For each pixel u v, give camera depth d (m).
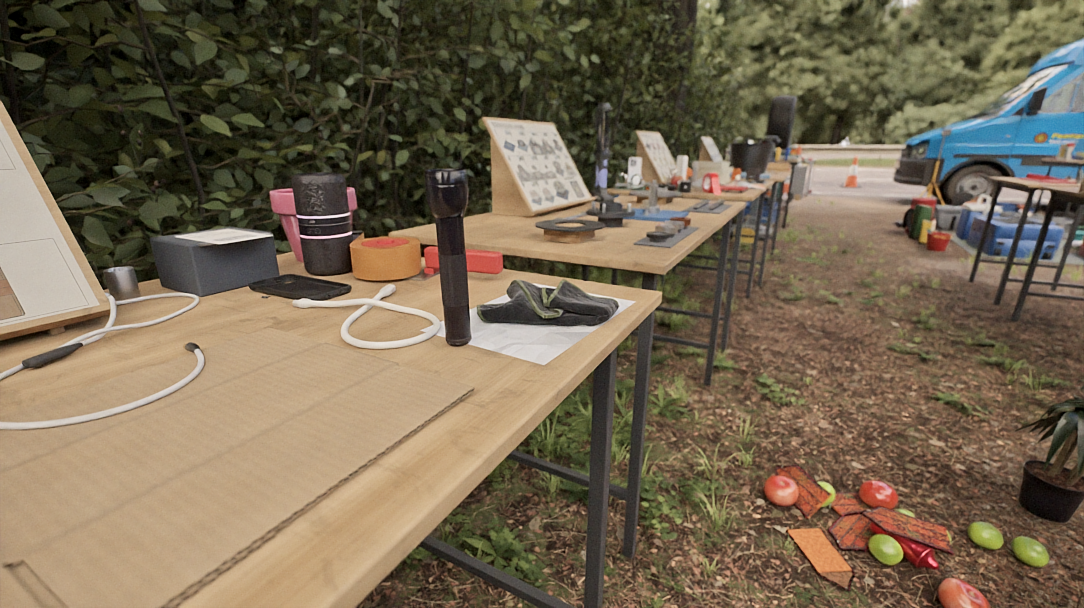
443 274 0.478
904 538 1.163
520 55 1.918
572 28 2.573
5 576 0.227
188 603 0.221
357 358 0.460
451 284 0.479
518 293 0.585
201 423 0.351
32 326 0.500
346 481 0.302
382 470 0.313
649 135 2.725
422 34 2.092
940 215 5.816
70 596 0.217
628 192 2.285
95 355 0.482
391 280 0.754
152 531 0.253
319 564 0.242
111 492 0.281
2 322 0.494
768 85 30.825
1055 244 4.235
